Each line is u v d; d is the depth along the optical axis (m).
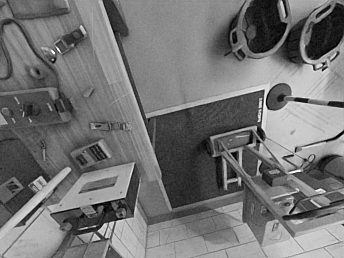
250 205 1.093
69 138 0.411
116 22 0.733
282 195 0.866
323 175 1.917
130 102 0.384
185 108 1.271
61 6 0.272
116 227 1.122
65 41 0.295
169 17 0.955
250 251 1.342
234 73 1.180
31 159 0.415
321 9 0.901
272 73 1.216
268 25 1.006
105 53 0.325
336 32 1.042
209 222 1.713
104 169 0.469
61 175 0.413
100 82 0.352
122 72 0.348
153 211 1.892
